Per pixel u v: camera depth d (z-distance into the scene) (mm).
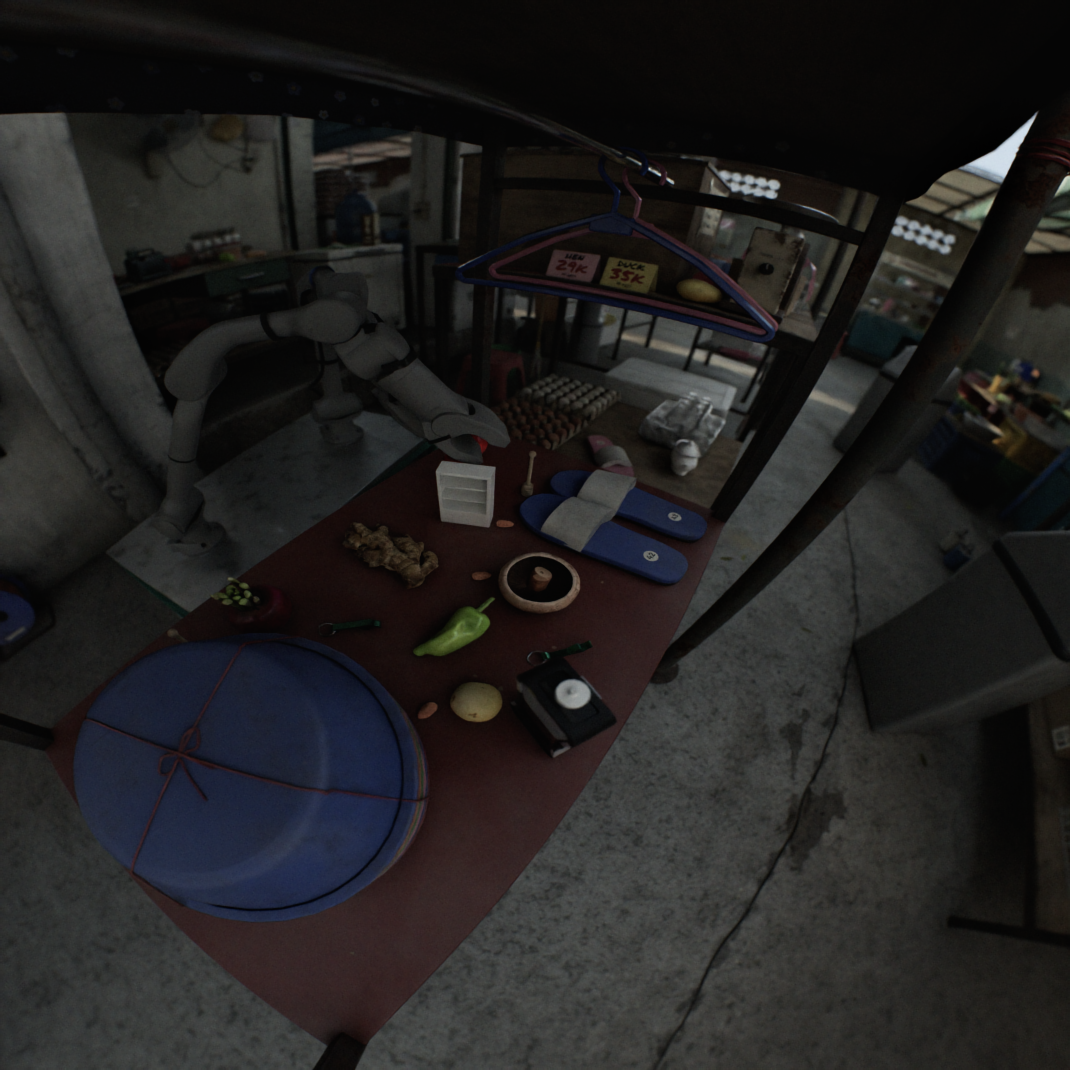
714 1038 287
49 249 426
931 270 3277
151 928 346
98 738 199
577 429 1281
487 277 605
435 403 523
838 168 274
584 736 297
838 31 77
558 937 494
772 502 1624
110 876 401
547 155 560
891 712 808
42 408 714
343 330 410
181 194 1568
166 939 339
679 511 712
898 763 773
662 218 581
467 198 702
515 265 793
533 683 328
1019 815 562
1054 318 2280
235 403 1367
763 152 301
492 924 512
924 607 830
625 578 608
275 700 261
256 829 185
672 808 730
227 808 191
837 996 316
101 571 1026
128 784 181
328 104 232
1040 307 2510
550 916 533
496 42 154
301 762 229
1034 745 559
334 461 928
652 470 1203
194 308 2083
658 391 1633
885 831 626
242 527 740
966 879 464
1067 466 1296
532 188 453
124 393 812
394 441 1010
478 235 547
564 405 1372
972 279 210
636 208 368
